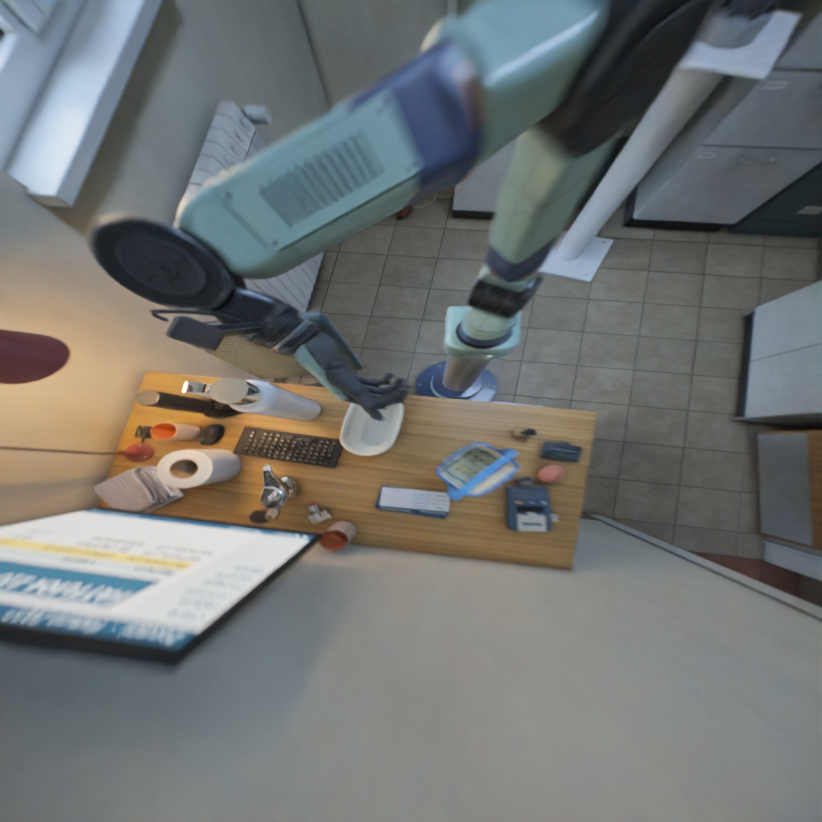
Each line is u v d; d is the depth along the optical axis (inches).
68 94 22.41
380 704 11.68
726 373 57.77
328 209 6.86
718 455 55.68
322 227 7.13
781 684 15.07
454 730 10.91
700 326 59.34
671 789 9.65
